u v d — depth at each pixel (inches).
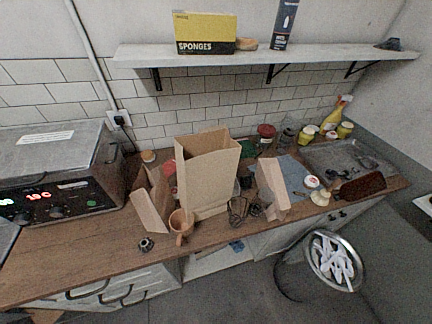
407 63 31.57
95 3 19.83
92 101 26.79
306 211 28.24
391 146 36.21
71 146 20.97
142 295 39.76
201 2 22.44
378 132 38.07
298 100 38.94
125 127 31.46
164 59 19.02
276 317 44.92
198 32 19.24
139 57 18.91
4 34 19.51
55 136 22.14
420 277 35.51
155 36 23.57
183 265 48.32
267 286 49.64
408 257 36.90
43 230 23.93
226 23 19.22
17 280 19.81
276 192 25.63
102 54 23.30
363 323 44.96
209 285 49.09
